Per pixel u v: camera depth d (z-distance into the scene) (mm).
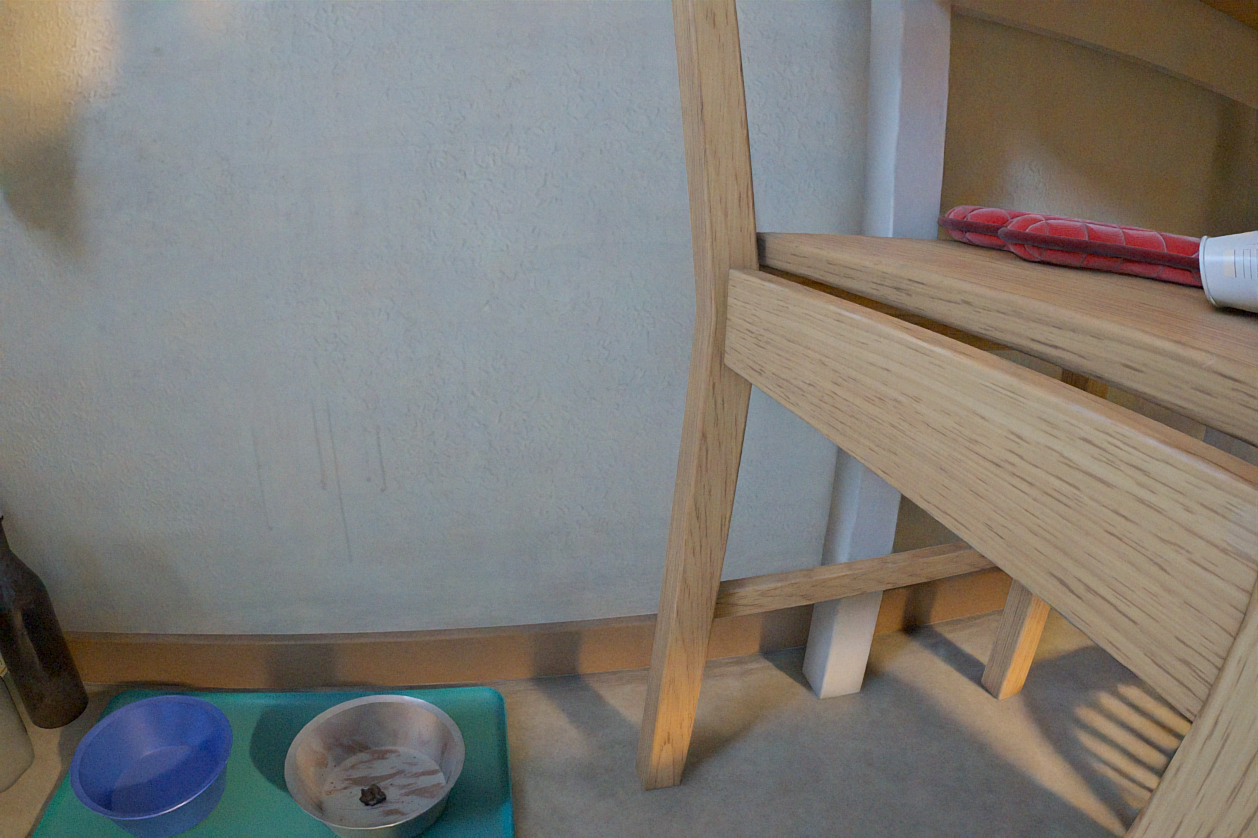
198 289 522
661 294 592
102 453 549
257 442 573
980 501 207
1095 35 487
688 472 458
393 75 498
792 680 677
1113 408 164
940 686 652
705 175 389
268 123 492
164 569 594
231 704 604
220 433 564
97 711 566
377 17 481
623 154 549
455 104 514
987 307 234
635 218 568
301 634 637
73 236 486
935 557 539
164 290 517
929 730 593
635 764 568
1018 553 190
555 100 526
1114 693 607
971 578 745
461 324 572
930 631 743
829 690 643
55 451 539
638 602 690
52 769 484
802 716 625
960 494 217
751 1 522
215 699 604
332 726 543
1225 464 125
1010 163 605
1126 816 457
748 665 702
